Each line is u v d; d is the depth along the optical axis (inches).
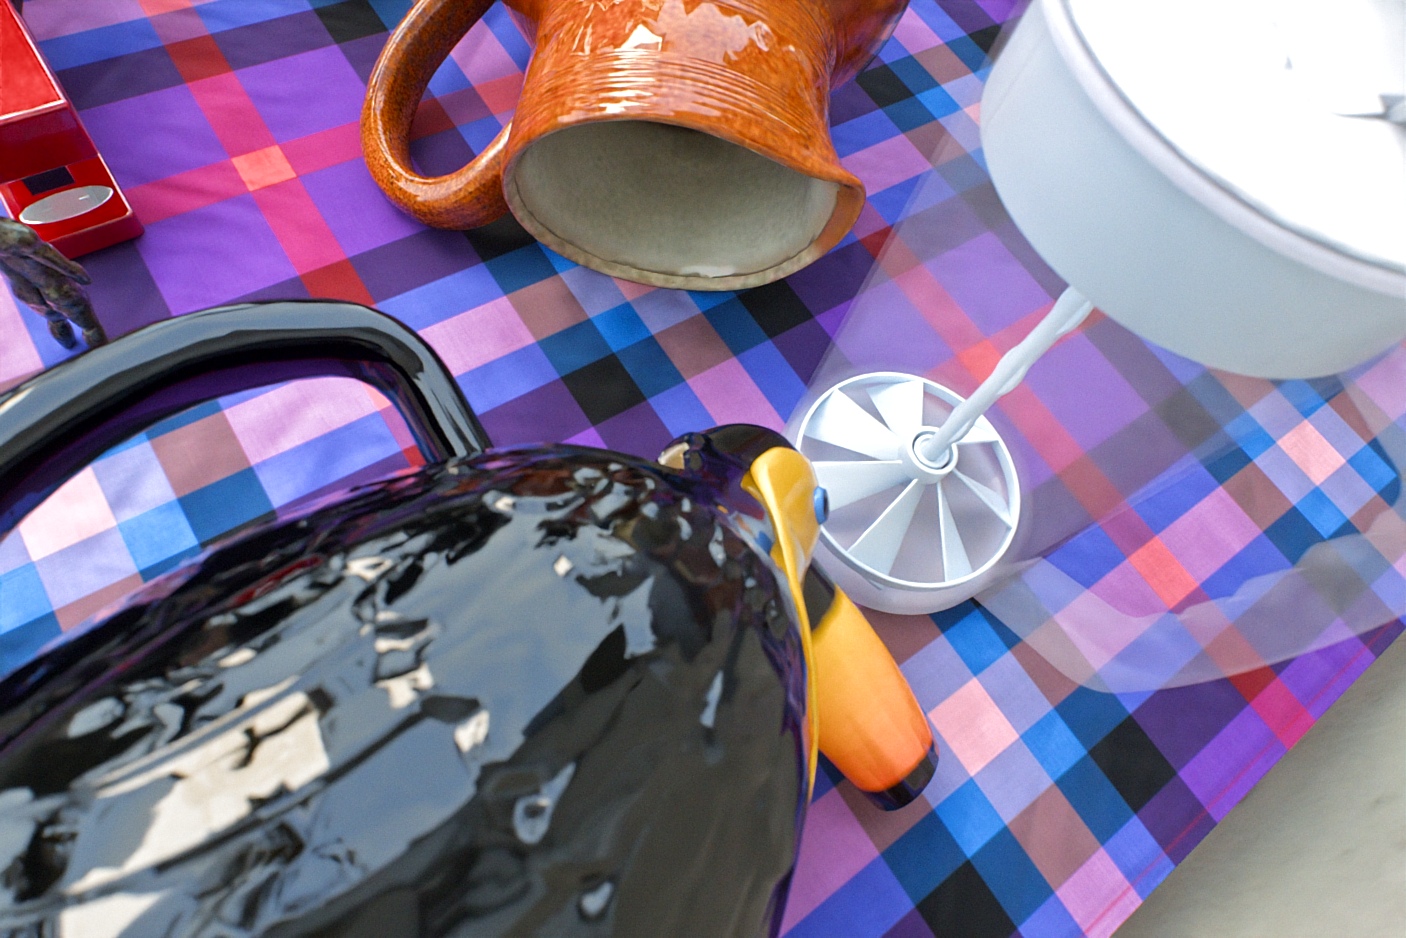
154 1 14.97
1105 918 11.21
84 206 12.38
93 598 10.63
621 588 5.61
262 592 5.19
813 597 9.67
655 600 5.64
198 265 12.90
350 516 5.88
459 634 4.99
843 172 10.79
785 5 10.79
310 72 14.92
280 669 4.73
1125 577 13.53
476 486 6.12
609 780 4.87
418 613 5.02
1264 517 14.55
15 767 4.42
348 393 12.45
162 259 12.83
